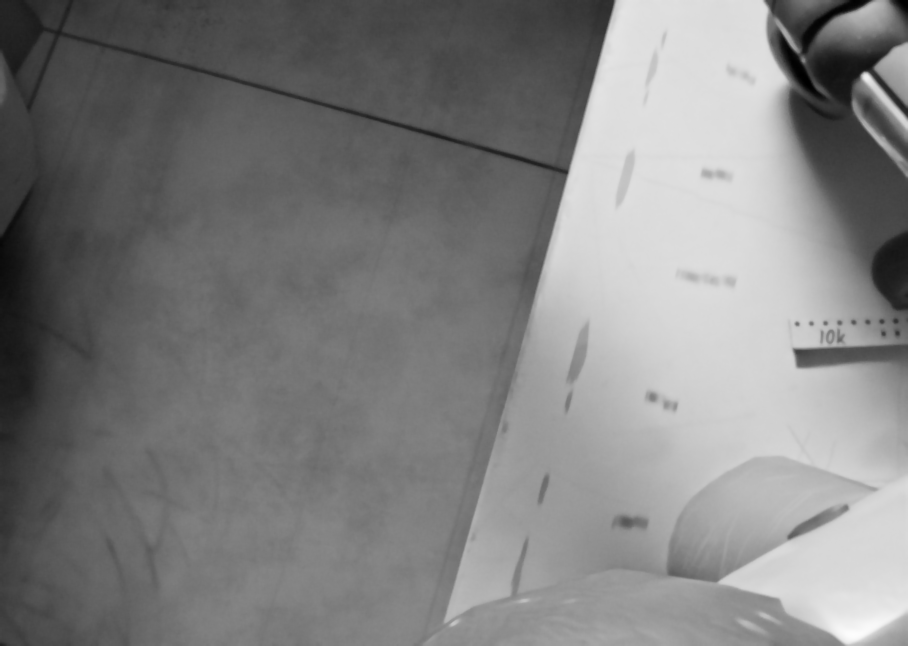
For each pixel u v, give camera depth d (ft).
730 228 1.485
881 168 1.508
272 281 4.025
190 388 3.944
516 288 4.046
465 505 3.896
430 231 4.076
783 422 1.438
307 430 3.928
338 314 4.009
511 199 4.108
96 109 4.128
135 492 3.870
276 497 3.882
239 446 3.911
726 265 1.475
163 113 4.132
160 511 3.861
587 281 1.465
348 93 4.169
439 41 4.219
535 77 4.202
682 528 0.348
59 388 3.930
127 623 3.787
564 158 4.145
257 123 4.135
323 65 4.187
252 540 3.852
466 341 4.004
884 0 0.963
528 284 4.050
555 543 1.401
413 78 4.188
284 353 3.977
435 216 4.087
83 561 3.821
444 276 4.046
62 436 3.899
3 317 3.971
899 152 0.954
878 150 1.512
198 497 3.874
